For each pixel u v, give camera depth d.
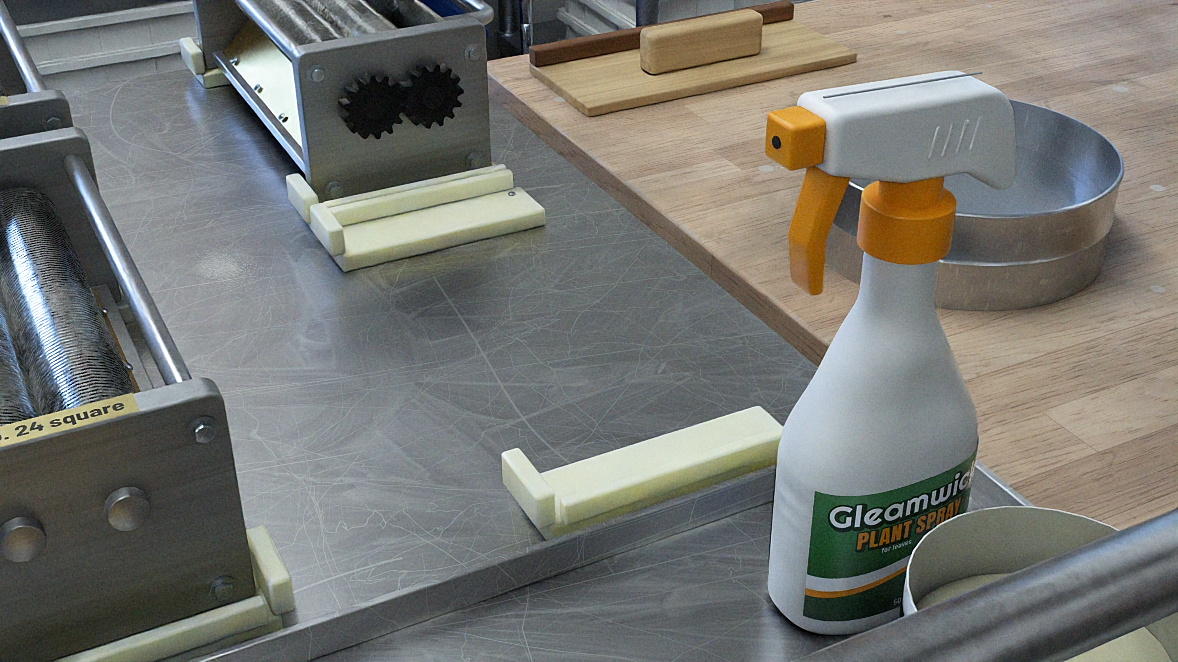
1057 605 0.348
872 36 1.267
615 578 0.595
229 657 0.535
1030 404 0.766
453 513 0.633
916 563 0.508
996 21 1.300
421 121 0.865
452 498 0.642
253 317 0.781
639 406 0.705
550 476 0.636
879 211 0.487
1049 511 0.521
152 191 0.919
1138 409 0.762
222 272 0.826
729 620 0.573
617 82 1.151
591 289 0.806
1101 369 0.796
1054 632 0.346
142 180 0.934
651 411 0.701
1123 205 0.973
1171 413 0.759
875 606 0.556
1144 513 0.686
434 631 0.568
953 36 1.266
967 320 0.843
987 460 0.723
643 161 1.040
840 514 0.528
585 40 1.193
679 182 1.009
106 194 0.916
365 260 0.826
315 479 0.655
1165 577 0.360
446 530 0.623
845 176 0.462
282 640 0.543
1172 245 0.923
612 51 1.206
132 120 1.021
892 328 0.507
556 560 0.592
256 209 0.896
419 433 0.686
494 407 0.705
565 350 0.750
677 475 0.623
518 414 0.699
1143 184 1.002
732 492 0.624
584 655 0.557
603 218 0.883
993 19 1.304
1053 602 0.348
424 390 0.718
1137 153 1.047
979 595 0.349
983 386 0.782
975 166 0.487
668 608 0.579
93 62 2.337
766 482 0.631
